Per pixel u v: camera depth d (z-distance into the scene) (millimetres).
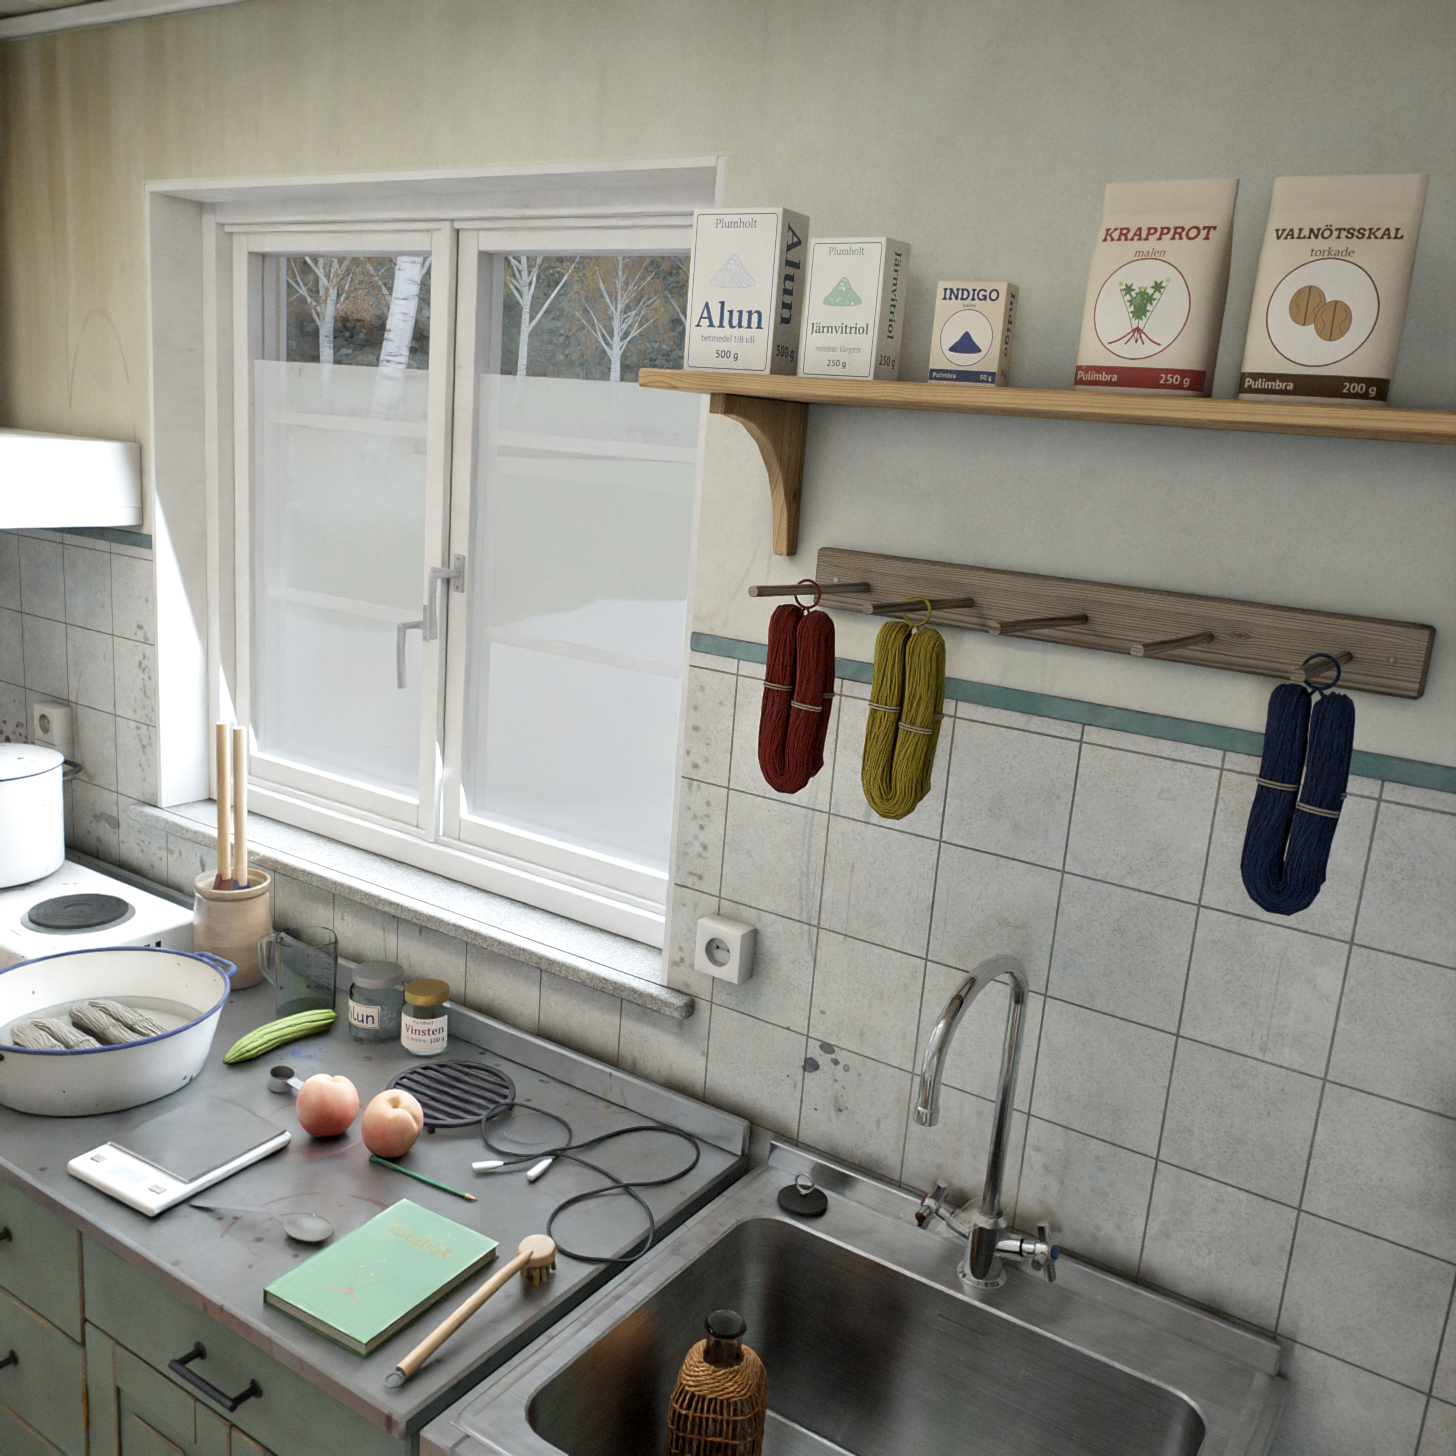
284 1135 1703
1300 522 1297
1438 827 1271
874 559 1531
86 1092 1724
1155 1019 1452
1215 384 1321
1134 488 1380
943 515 1500
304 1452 1401
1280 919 1364
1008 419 1442
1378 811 1297
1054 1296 1525
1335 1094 1360
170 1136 1669
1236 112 1274
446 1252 1491
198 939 2122
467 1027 2020
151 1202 1542
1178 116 1303
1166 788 1408
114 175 2221
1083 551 1419
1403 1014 1313
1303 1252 1402
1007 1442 1500
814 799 1650
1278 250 1131
